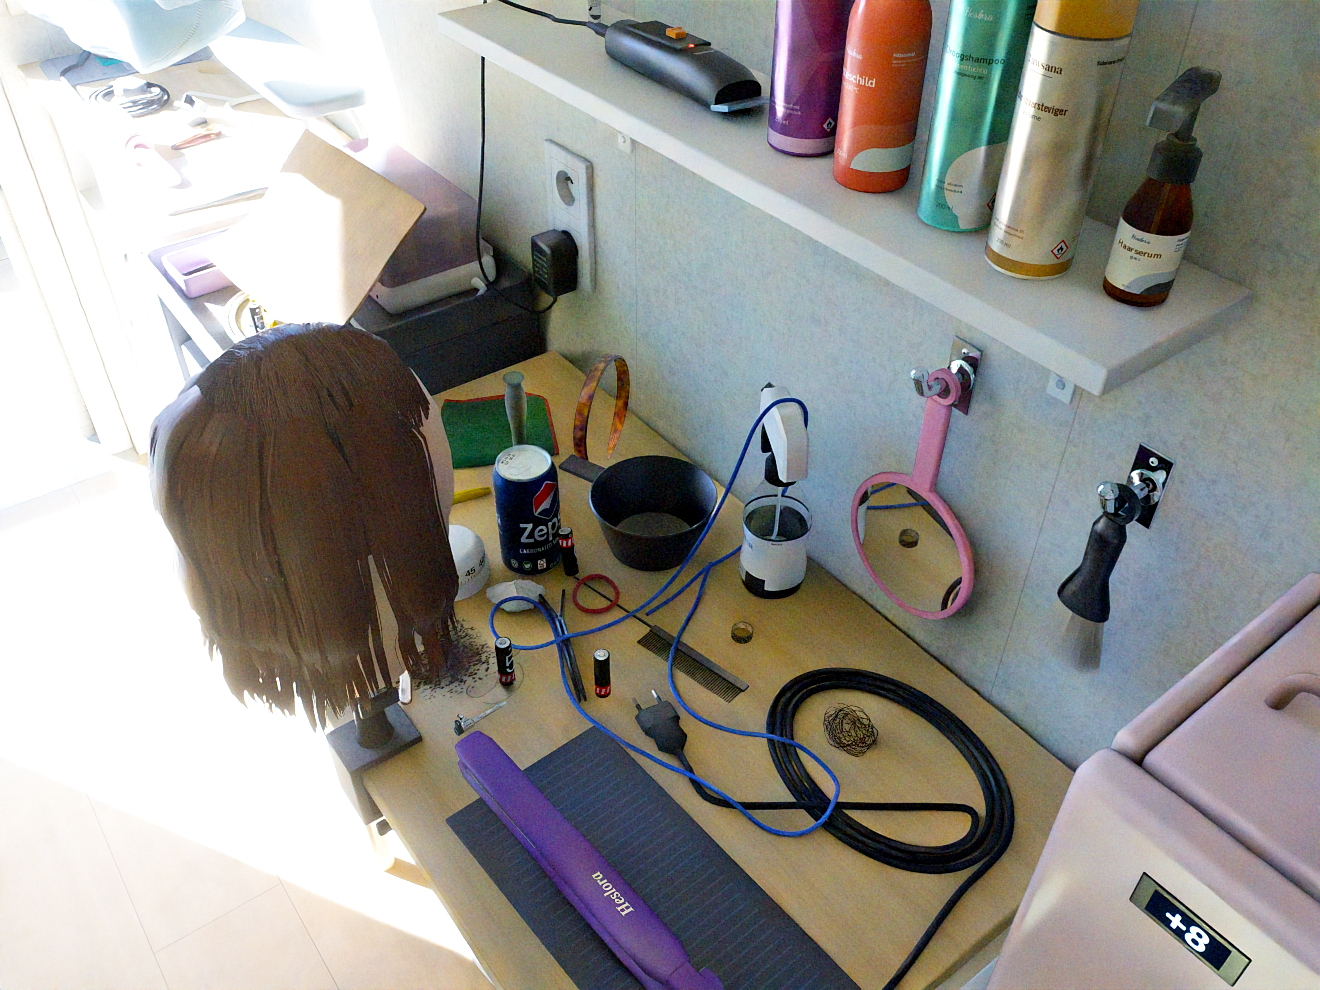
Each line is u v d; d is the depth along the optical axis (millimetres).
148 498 2336
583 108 867
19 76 1926
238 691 784
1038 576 873
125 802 1764
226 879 1663
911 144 708
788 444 933
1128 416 746
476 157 1384
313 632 712
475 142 1371
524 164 1291
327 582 701
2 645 2016
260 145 1630
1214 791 523
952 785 897
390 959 1571
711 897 816
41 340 2806
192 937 1592
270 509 661
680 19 964
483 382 1330
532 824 820
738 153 767
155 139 1657
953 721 943
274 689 757
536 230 1330
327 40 1632
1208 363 683
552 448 1216
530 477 999
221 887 1653
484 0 1022
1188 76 542
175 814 1749
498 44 938
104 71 1866
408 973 1555
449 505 773
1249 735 548
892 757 918
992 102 627
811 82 730
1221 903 490
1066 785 897
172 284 1391
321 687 756
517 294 1338
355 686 760
